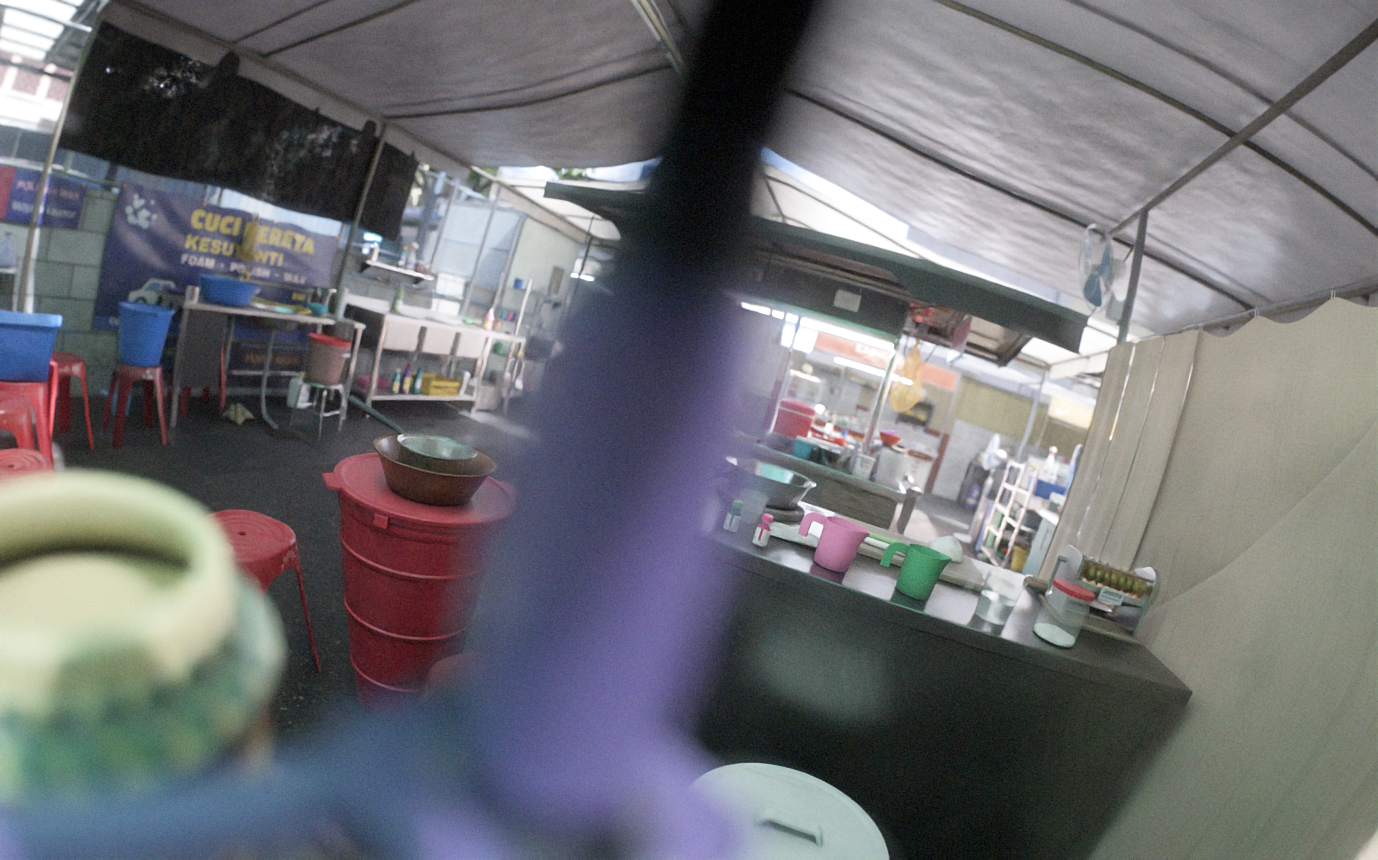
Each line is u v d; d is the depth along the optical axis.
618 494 0.059
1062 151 1.908
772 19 0.055
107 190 1.969
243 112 2.567
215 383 2.622
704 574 0.068
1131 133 1.535
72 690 0.073
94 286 2.026
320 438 3.189
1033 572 3.549
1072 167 1.981
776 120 0.057
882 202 3.720
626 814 0.081
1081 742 0.958
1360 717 0.426
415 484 1.127
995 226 3.047
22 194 1.348
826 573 1.118
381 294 4.515
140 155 1.989
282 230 3.293
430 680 0.096
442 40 2.465
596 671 0.063
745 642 1.162
